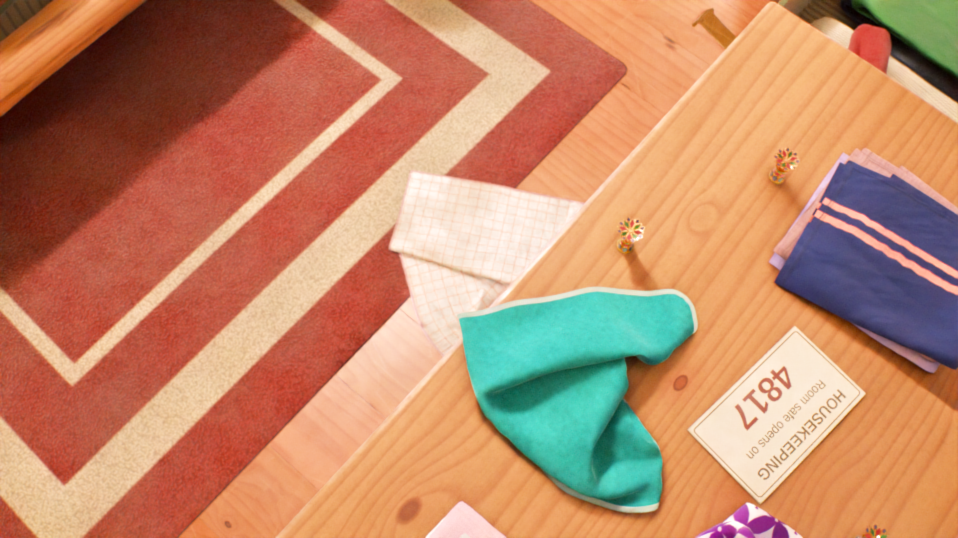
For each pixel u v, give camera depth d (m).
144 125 1.797
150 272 1.664
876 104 0.819
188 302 1.641
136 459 1.518
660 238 0.755
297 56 1.876
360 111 1.823
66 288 1.645
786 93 0.820
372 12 1.929
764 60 0.835
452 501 0.660
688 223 0.761
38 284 1.647
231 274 1.667
